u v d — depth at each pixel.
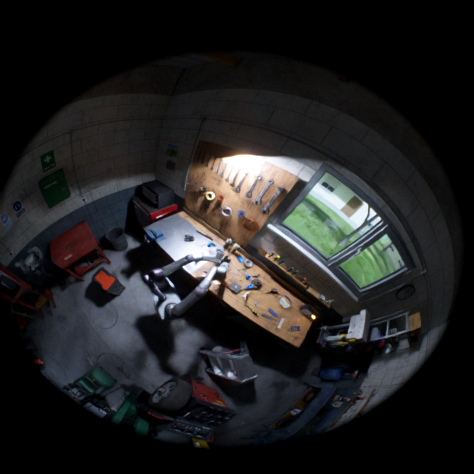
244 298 1.281
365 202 0.603
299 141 0.591
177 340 1.474
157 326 1.518
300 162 0.723
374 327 0.908
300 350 1.754
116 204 1.655
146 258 2.154
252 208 1.226
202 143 1.001
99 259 1.591
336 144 0.460
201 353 1.433
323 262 1.106
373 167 0.390
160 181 1.845
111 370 0.668
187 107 0.693
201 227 1.821
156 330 1.471
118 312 1.407
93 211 1.343
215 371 1.094
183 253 1.477
